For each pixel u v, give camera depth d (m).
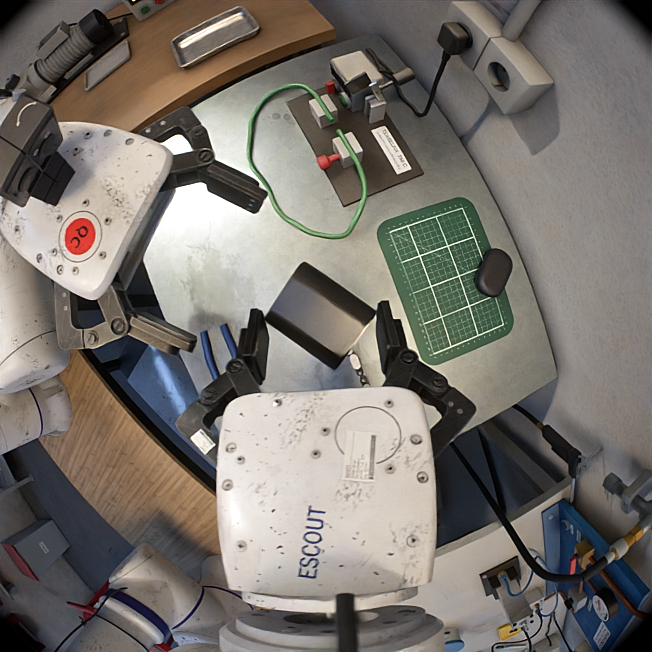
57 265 0.129
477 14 0.196
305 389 0.500
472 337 0.472
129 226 0.144
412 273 0.472
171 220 0.498
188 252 0.499
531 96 0.229
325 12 0.573
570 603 0.336
